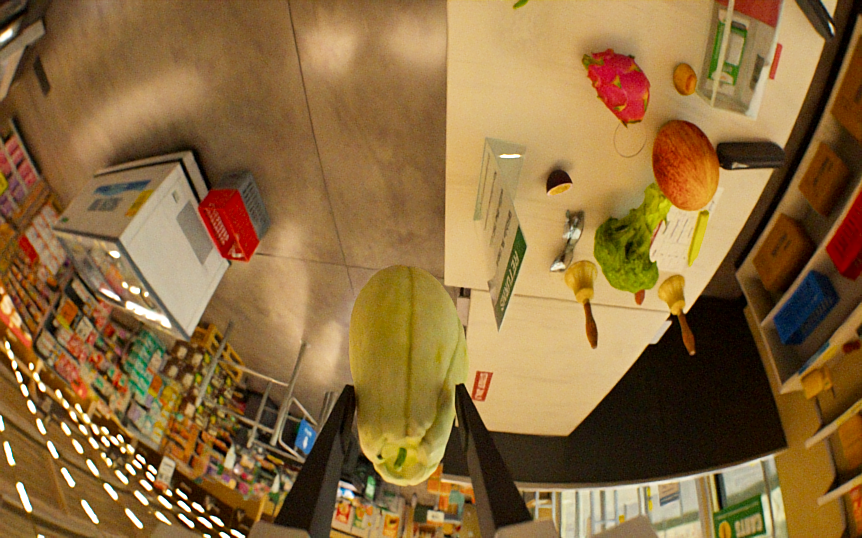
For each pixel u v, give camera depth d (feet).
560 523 15.992
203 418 10.868
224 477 28.136
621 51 1.091
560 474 3.912
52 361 7.967
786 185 3.220
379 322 0.537
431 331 0.541
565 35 1.124
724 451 3.531
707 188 0.967
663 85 1.116
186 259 5.464
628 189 1.538
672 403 4.296
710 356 4.714
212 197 5.310
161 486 9.370
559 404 3.488
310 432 11.020
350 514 34.235
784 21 0.609
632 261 1.391
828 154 2.094
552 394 3.323
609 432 4.192
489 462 0.336
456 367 0.571
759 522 3.090
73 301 10.332
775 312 3.485
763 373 4.197
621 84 1.005
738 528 3.647
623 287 1.521
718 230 1.514
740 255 4.709
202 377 10.908
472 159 1.639
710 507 4.878
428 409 0.446
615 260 1.445
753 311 4.087
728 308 5.372
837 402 1.982
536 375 3.067
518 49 1.217
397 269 0.642
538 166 1.587
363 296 0.606
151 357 16.036
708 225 1.517
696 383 4.431
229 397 12.782
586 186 1.597
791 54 0.675
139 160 5.538
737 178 1.246
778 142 0.987
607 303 2.185
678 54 0.995
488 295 2.352
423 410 0.437
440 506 16.063
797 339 3.187
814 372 2.341
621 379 4.716
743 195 1.293
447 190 1.801
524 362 2.925
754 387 4.073
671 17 0.905
